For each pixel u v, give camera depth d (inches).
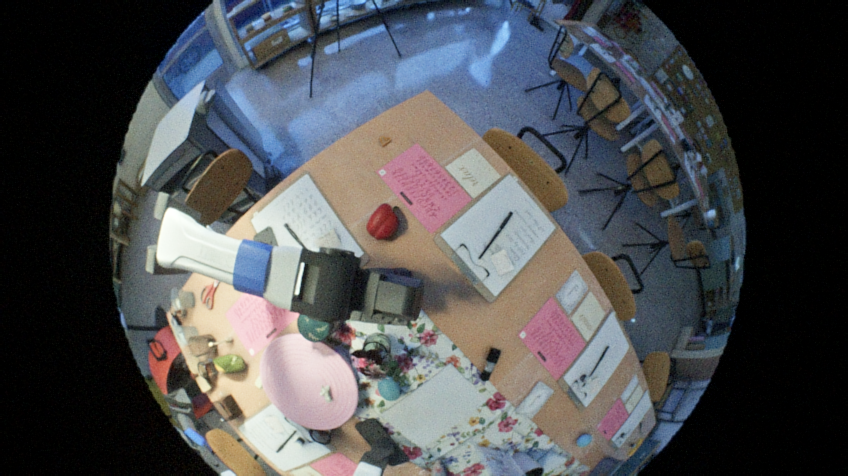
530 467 15.35
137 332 28.40
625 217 65.07
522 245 25.25
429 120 27.72
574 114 72.44
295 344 18.05
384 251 23.63
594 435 20.51
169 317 17.27
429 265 23.85
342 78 63.42
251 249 7.14
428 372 21.40
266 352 17.36
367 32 70.99
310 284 8.22
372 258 23.34
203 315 18.94
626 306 26.23
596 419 21.28
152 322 35.34
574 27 46.52
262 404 17.81
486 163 27.13
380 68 65.87
